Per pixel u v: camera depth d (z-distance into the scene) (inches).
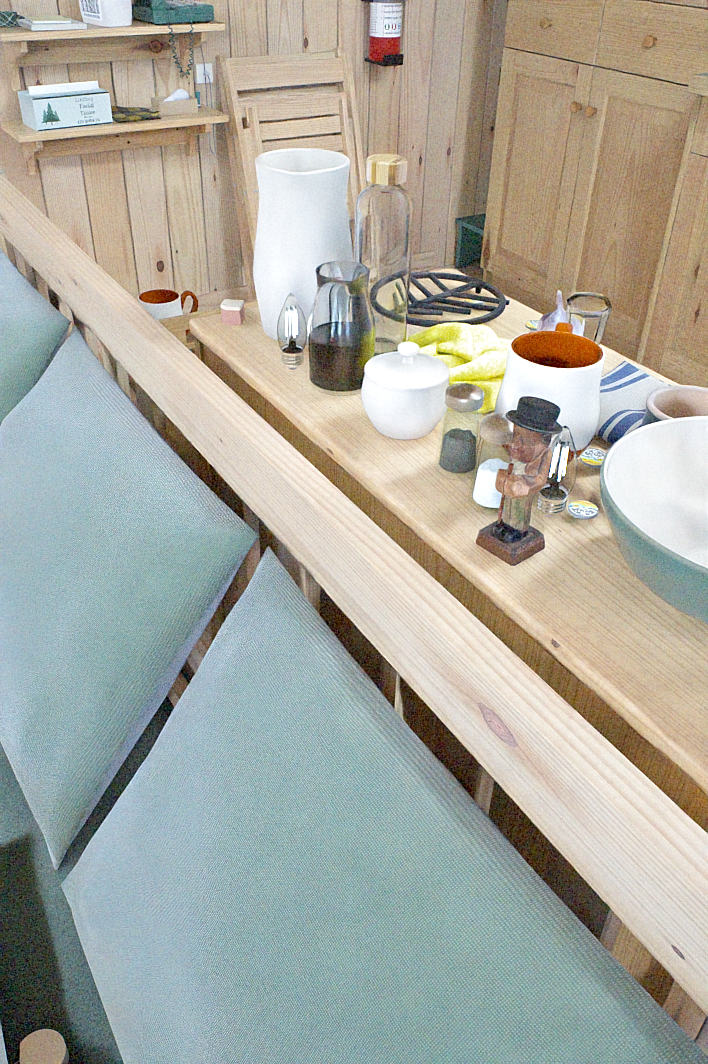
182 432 41.00
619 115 106.65
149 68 108.89
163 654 34.63
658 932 20.85
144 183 115.63
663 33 98.41
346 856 23.38
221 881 25.58
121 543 35.29
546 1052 19.20
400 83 127.28
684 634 27.02
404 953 21.36
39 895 35.74
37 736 36.55
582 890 23.79
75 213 113.06
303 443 38.50
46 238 53.17
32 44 100.59
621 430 35.61
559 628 27.13
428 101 131.02
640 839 20.41
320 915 23.07
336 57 119.20
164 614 34.09
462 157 138.94
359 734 25.71
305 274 40.85
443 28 126.27
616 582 28.99
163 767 29.79
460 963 20.69
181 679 44.21
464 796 24.14
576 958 20.32
